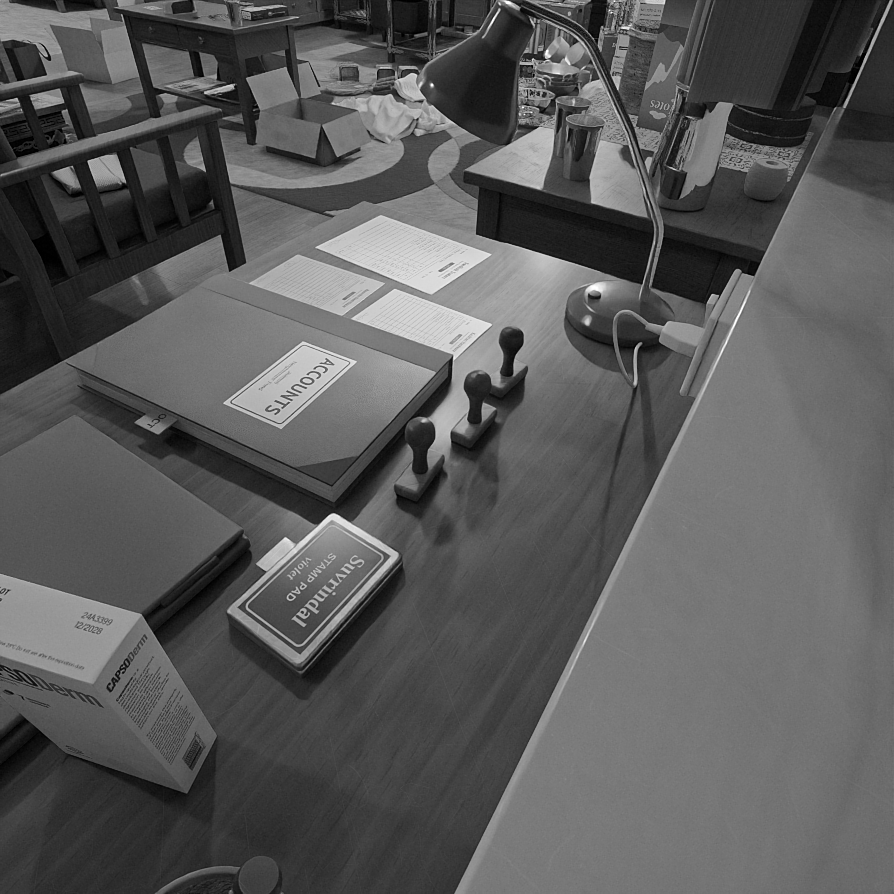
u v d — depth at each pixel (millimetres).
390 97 3540
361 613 447
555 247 1229
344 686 406
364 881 328
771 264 406
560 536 507
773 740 179
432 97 572
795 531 237
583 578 477
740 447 272
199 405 559
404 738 384
